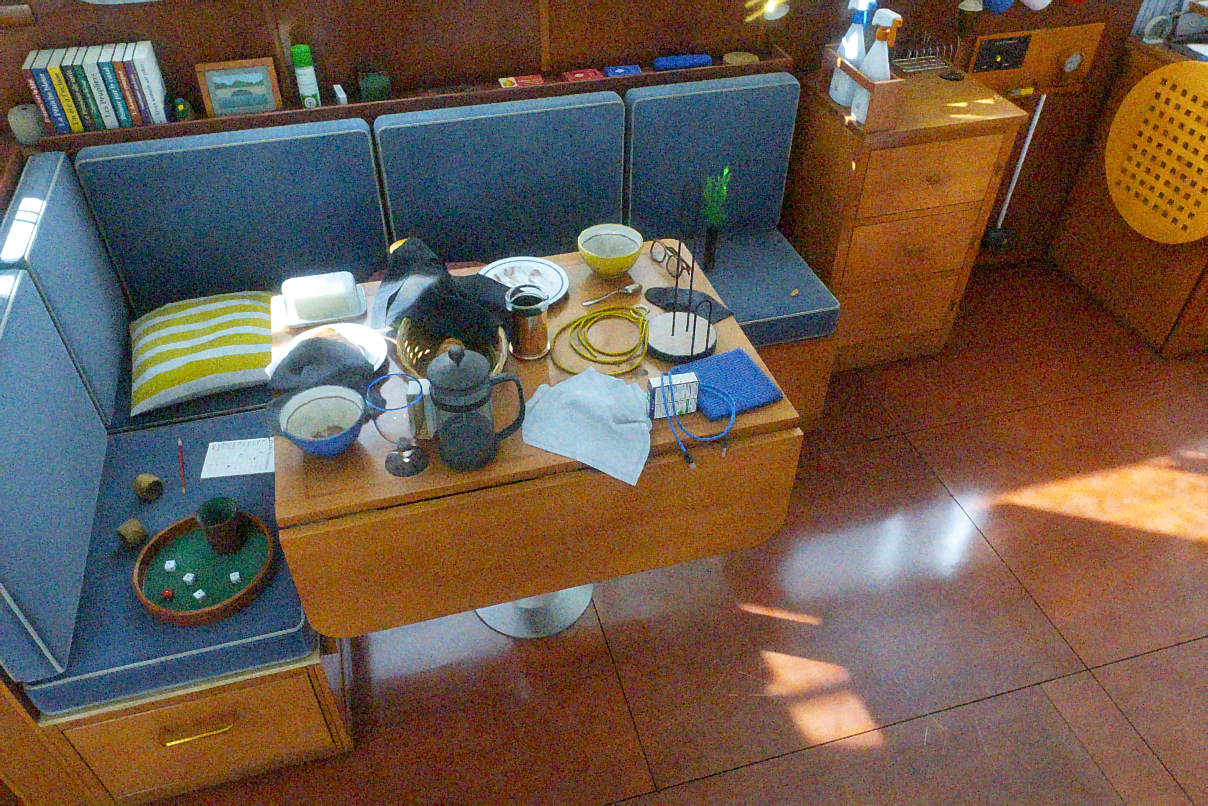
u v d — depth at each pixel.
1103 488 2.422
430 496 1.435
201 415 1.980
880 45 2.153
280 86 2.165
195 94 2.124
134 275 2.136
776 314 2.274
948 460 2.498
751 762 1.839
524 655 2.024
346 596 1.499
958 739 1.879
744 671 1.997
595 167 2.287
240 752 1.744
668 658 2.020
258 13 2.049
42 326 1.646
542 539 1.544
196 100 2.133
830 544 2.270
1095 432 2.588
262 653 1.576
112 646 1.532
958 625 2.091
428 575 1.522
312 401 1.500
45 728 1.541
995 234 3.103
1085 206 3.055
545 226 2.358
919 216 2.463
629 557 1.646
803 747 1.864
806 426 2.556
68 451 1.655
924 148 2.318
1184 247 2.710
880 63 2.164
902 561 2.231
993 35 2.607
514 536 1.518
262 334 2.040
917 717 1.920
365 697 1.943
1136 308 2.924
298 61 2.060
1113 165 2.803
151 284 2.161
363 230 2.224
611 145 2.260
